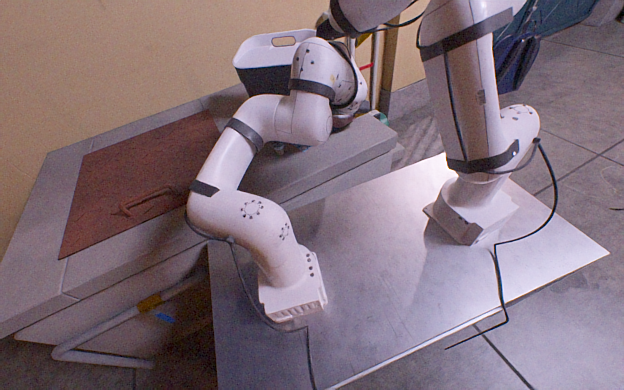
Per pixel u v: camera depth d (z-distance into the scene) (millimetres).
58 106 926
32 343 1068
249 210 318
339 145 754
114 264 587
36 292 568
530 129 355
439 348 847
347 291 511
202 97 1119
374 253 557
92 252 621
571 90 1659
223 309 524
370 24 414
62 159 942
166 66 998
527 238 528
